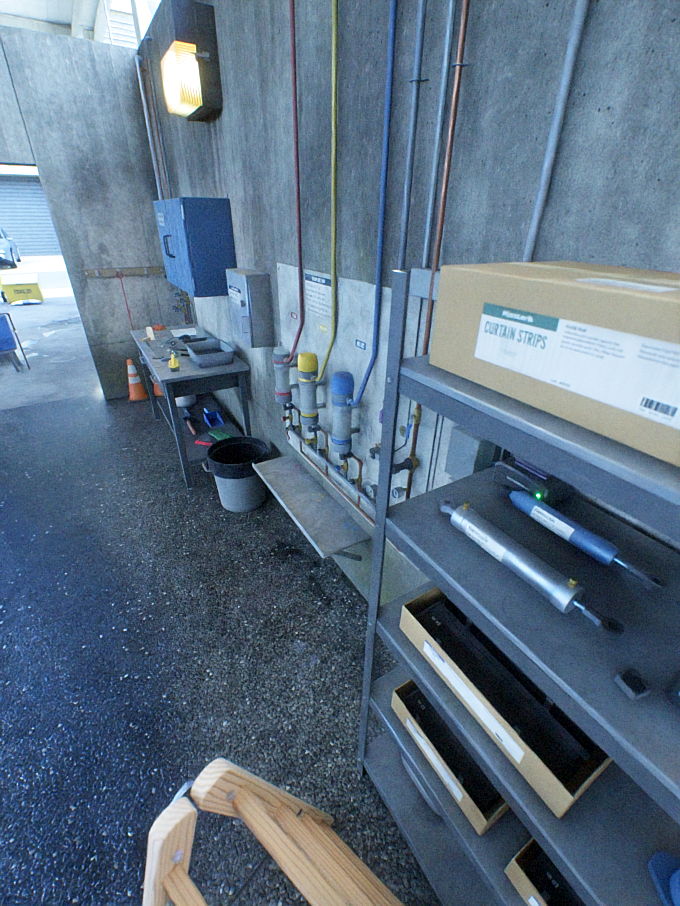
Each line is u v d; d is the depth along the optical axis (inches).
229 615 83.20
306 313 76.23
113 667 72.90
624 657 23.56
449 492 37.73
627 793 28.61
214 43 80.59
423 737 41.94
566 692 22.19
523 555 28.17
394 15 41.19
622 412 17.98
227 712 66.75
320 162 60.87
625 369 17.41
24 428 153.10
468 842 36.71
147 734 63.51
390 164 48.63
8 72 121.68
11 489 119.13
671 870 24.68
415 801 52.47
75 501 114.88
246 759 60.92
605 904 23.73
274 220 78.91
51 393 183.43
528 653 23.96
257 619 82.53
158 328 144.61
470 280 23.22
